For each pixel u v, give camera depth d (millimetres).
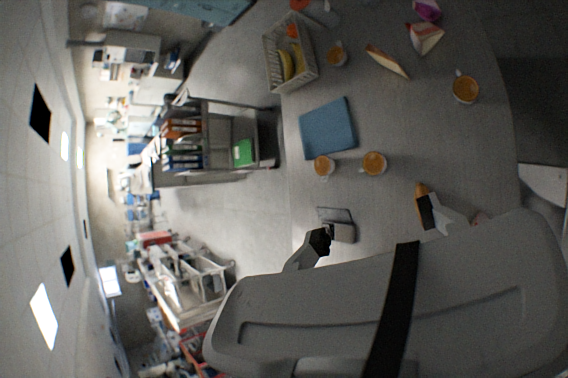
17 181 1265
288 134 831
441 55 389
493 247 60
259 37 2179
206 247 3612
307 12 688
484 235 67
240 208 2681
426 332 59
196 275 2524
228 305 135
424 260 82
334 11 602
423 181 479
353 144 622
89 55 2796
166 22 2654
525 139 627
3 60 584
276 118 2085
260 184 2348
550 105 456
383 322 65
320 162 678
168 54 3229
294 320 101
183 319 2313
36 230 1672
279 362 79
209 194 3325
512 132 287
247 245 2632
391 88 515
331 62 603
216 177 2294
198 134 1669
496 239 61
